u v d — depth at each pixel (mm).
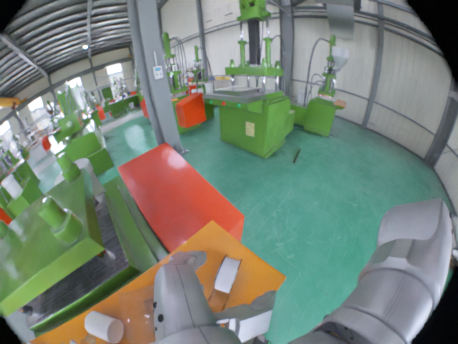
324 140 2534
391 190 1295
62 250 173
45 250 162
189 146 2631
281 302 763
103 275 266
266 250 1118
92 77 10666
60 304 161
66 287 208
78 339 106
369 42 1656
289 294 798
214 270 293
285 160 2082
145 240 435
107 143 3371
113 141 3402
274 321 661
